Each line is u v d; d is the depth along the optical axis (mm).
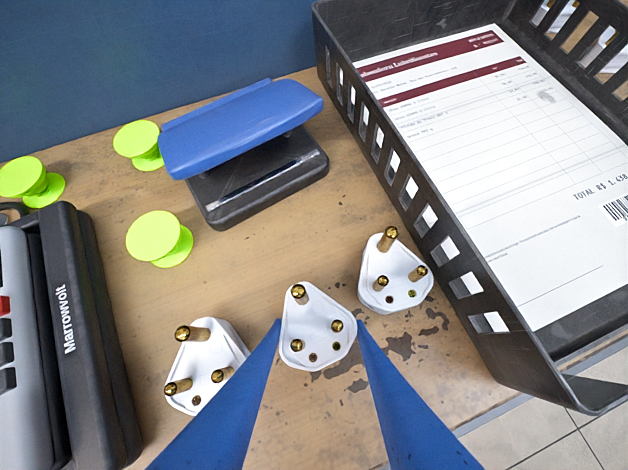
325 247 207
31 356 144
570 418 892
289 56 266
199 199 207
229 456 74
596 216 207
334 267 201
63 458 135
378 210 218
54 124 236
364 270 177
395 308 167
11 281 155
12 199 229
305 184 221
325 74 248
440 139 238
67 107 229
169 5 196
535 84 262
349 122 237
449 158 230
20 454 122
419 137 239
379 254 181
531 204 212
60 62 200
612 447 859
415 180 166
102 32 195
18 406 130
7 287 153
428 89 261
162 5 195
